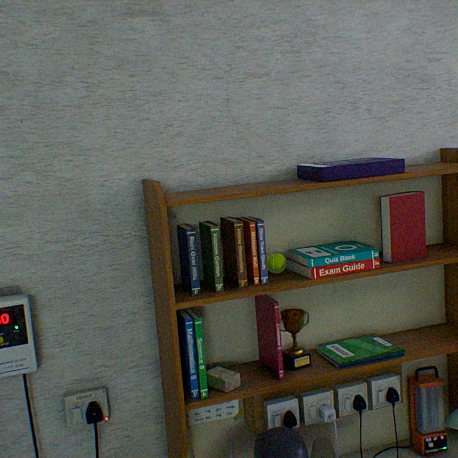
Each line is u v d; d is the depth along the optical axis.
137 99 1.885
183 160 1.955
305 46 2.042
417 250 2.075
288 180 2.028
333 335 2.193
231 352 2.072
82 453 1.966
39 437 1.916
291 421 1.977
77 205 1.865
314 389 2.056
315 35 2.049
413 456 2.229
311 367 2.008
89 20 1.813
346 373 1.972
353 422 2.264
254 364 2.068
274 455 1.244
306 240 2.112
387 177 1.933
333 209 2.131
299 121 2.068
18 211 1.813
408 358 2.043
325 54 2.069
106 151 1.873
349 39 2.091
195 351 1.843
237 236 1.849
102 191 1.884
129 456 2.018
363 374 2.112
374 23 2.114
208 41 1.935
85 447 1.967
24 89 1.779
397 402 2.131
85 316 1.915
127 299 1.951
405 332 2.265
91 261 1.900
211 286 1.889
